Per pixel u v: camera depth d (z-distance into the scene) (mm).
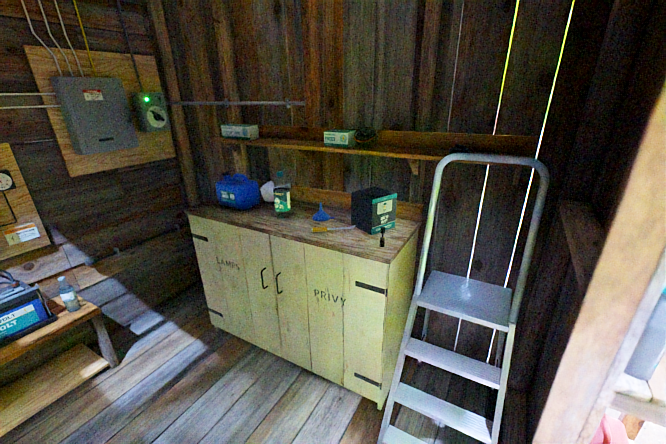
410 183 1533
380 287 1295
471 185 1478
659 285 625
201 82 2094
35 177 1672
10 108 1536
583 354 743
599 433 1237
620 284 656
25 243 1672
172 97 2188
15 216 1618
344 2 1470
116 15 1856
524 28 1185
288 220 1606
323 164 1846
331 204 1784
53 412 1623
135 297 2276
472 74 1319
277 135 1814
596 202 1112
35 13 1557
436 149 1387
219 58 1836
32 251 1716
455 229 1591
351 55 1540
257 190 1792
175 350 2002
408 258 1519
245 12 1745
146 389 1740
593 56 1119
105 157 1925
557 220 1277
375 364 1471
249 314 1846
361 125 1643
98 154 1890
